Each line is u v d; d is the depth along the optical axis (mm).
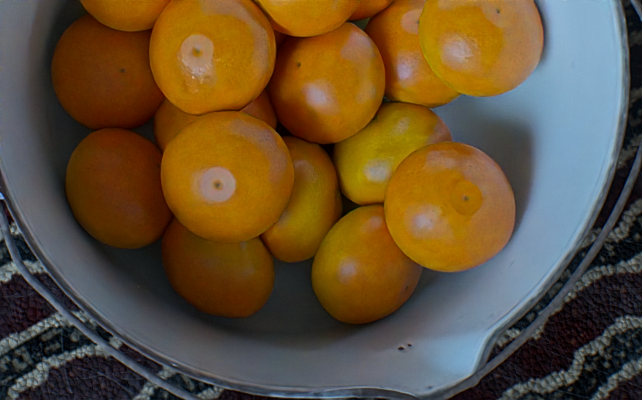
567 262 871
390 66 1022
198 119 957
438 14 973
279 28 984
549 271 876
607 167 884
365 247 969
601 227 1078
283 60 1009
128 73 1003
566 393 1061
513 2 972
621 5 892
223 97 960
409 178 952
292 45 1011
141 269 1038
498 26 961
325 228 998
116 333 848
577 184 917
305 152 1000
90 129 1058
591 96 931
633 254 1077
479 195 942
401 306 1018
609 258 1076
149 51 984
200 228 950
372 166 996
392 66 1021
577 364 1064
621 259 1076
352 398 1050
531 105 1029
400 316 995
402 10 1034
